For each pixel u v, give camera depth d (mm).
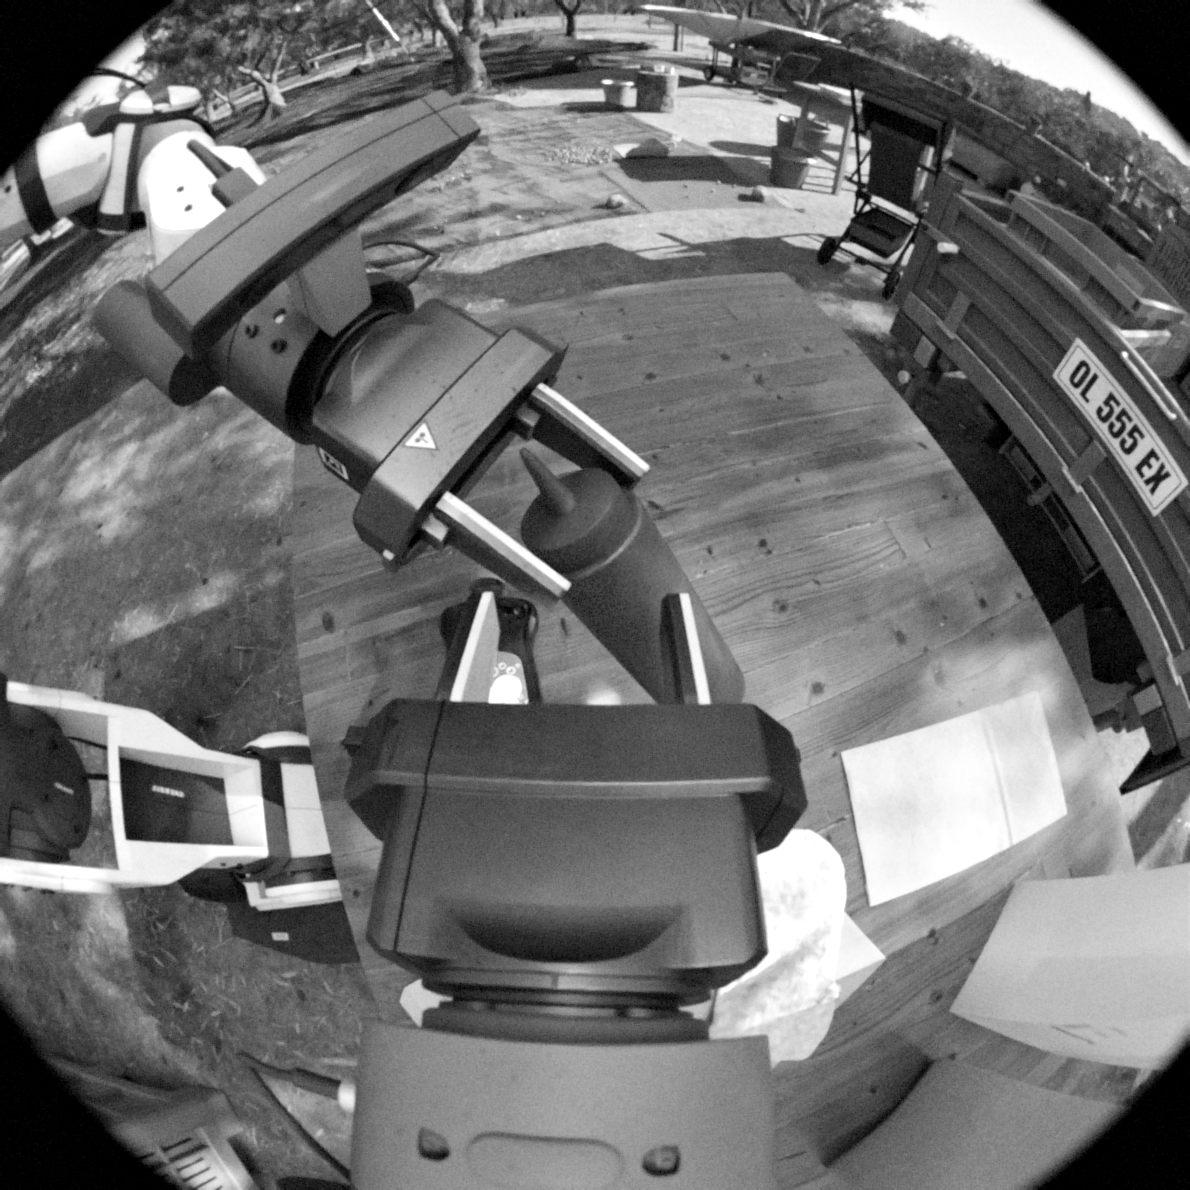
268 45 4334
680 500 572
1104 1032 187
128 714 331
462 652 160
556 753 119
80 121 110
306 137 4026
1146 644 655
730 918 91
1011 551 1417
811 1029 316
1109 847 380
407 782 113
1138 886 216
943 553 551
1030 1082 256
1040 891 336
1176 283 856
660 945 86
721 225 2265
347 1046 806
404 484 184
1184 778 1021
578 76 4786
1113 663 1046
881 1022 332
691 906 94
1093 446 689
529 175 2607
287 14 3787
